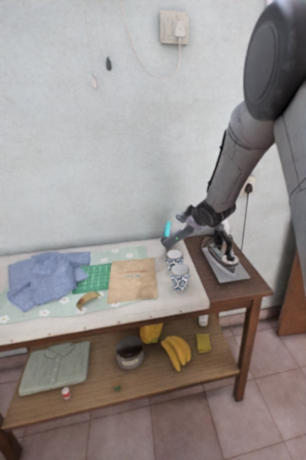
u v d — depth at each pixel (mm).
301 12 234
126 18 904
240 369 1213
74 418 1259
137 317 864
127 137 1082
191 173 1224
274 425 1241
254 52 294
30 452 1135
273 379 1447
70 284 942
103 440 1179
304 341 1679
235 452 1143
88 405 1076
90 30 895
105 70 958
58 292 925
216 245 1143
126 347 1232
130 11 898
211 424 1242
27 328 797
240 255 1204
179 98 1062
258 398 1353
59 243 1224
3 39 852
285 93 258
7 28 842
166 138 1123
